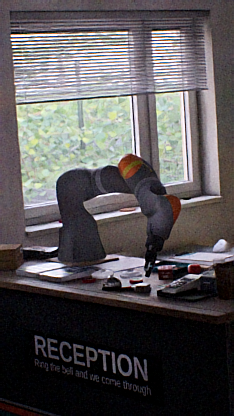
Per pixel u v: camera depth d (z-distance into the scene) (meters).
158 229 4.492
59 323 4.667
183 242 6.722
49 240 5.984
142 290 4.414
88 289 4.545
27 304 4.822
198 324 4.039
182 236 6.713
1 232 5.756
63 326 4.649
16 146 5.800
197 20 6.779
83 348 4.565
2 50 5.709
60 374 4.707
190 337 4.080
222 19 6.879
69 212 5.146
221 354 3.971
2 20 5.700
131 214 6.364
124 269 4.945
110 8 6.220
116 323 4.387
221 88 6.901
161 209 4.507
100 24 6.242
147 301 4.230
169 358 4.180
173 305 4.127
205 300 4.181
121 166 4.840
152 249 4.432
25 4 5.800
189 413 4.136
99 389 4.521
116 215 6.289
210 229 6.888
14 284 4.804
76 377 4.626
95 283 4.668
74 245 5.163
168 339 4.171
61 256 5.202
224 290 4.160
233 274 4.156
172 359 4.168
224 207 6.970
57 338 4.690
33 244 5.908
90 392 4.569
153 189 4.647
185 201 6.758
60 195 5.141
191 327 4.069
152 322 4.226
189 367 4.104
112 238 6.309
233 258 6.208
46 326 4.738
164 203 4.516
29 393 4.897
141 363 4.304
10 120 5.765
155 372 4.249
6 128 5.749
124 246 6.378
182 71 6.710
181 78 6.700
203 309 4.025
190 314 4.004
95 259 5.162
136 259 5.186
